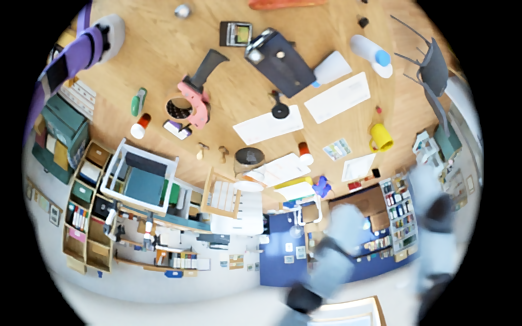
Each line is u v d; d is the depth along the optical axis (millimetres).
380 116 395
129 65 234
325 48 242
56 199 580
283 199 1126
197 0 141
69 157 740
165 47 227
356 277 2303
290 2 129
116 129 1288
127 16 106
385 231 2363
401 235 1919
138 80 284
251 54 195
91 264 708
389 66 202
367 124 440
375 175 714
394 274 1431
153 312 1005
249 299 2451
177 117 358
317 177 811
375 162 678
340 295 1785
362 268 2341
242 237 3677
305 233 3560
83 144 1069
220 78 327
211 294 2375
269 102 396
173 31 196
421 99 778
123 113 1117
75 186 904
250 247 4156
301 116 438
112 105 986
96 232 1140
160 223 1963
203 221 2835
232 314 1619
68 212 683
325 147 571
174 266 1890
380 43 175
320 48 244
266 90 362
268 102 396
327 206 3538
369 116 405
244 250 3893
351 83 311
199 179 2451
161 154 1801
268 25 210
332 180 857
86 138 1114
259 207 2387
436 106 259
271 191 970
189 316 1280
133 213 1517
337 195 3431
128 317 530
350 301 1336
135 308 856
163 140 1562
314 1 113
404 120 1149
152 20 151
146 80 292
